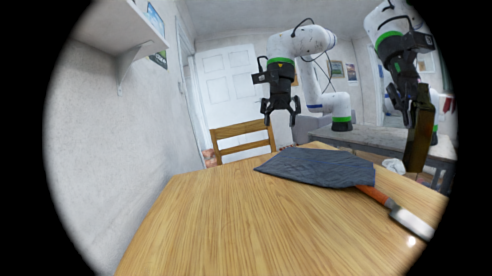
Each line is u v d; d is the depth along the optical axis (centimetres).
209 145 232.8
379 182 26.1
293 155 57.2
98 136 22.1
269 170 47.9
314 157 50.7
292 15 172.3
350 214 21.4
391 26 16.3
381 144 47.1
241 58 208.4
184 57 267.6
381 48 21.0
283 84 42.4
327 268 12.9
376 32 20.7
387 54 19.5
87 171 16.6
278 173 44.0
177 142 79.9
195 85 209.7
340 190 29.5
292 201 31.0
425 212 10.7
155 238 22.6
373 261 10.2
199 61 199.3
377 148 49.2
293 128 200.7
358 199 24.3
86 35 12.2
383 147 46.0
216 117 222.0
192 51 184.9
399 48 16.0
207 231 25.5
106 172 22.8
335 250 15.4
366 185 24.5
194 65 203.7
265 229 24.3
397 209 15.4
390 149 42.7
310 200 29.6
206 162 173.9
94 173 18.7
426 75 103.8
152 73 57.0
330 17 169.6
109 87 27.0
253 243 21.4
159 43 34.3
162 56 70.1
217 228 26.3
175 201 38.0
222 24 178.2
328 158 47.1
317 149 57.5
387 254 9.7
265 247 20.0
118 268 11.7
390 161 119.8
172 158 67.5
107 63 24.9
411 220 11.4
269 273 14.8
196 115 352.1
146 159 43.6
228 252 19.9
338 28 208.6
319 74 254.9
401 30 15.7
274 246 19.9
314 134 86.6
